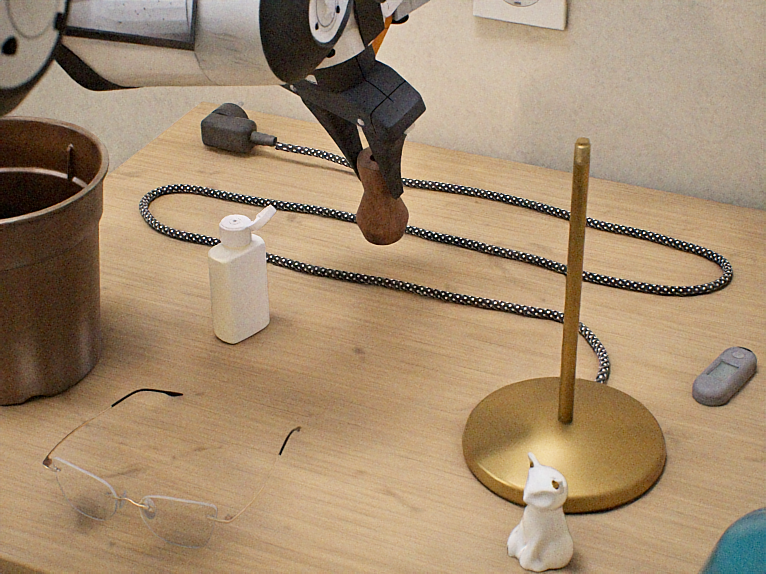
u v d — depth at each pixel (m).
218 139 1.400
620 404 1.051
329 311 1.186
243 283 1.127
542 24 1.321
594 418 1.025
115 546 0.961
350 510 0.988
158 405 1.086
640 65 1.312
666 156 1.344
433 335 1.156
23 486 1.011
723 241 1.268
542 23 1.321
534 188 1.349
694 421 1.063
